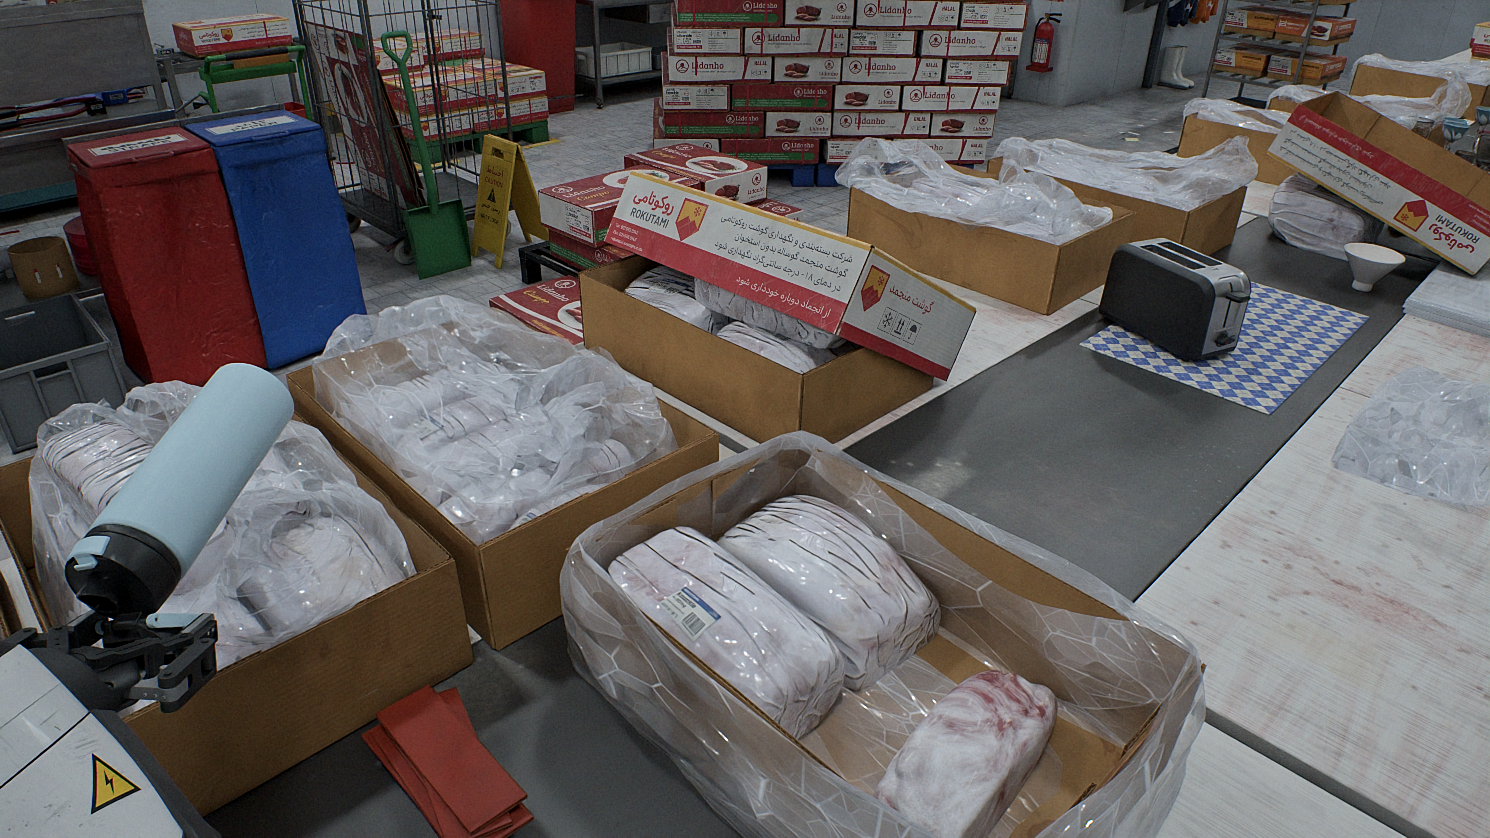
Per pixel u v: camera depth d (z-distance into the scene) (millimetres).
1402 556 1323
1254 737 1041
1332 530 1377
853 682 1075
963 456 1541
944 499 1433
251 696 906
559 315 3636
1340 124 2620
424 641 1044
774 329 1598
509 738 1021
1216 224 2358
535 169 6027
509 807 892
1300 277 2296
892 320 1538
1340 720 1055
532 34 6999
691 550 1088
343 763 984
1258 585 1265
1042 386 1759
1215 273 1798
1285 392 1755
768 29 5224
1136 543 1344
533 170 6006
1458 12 9775
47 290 3602
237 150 3179
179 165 3067
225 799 928
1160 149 6879
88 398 3118
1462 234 2186
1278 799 961
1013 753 903
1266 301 2146
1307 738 1032
